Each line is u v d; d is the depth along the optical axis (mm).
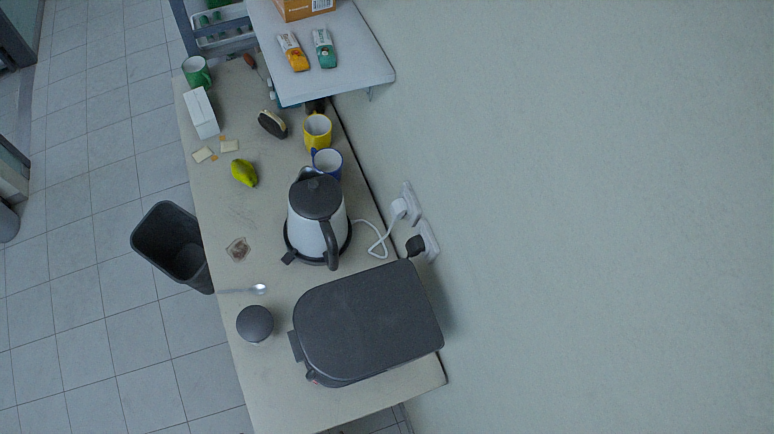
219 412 1723
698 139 226
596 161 332
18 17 2198
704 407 272
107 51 2427
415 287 699
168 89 2308
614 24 257
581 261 396
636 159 287
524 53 372
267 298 1004
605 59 280
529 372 572
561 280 440
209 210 1078
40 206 2023
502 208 521
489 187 536
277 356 959
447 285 804
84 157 2134
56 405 1682
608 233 345
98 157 2135
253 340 860
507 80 416
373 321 677
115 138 2181
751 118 184
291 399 927
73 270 1908
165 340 1816
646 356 332
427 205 777
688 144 235
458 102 536
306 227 879
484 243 601
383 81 709
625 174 304
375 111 886
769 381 209
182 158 2142
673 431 311
